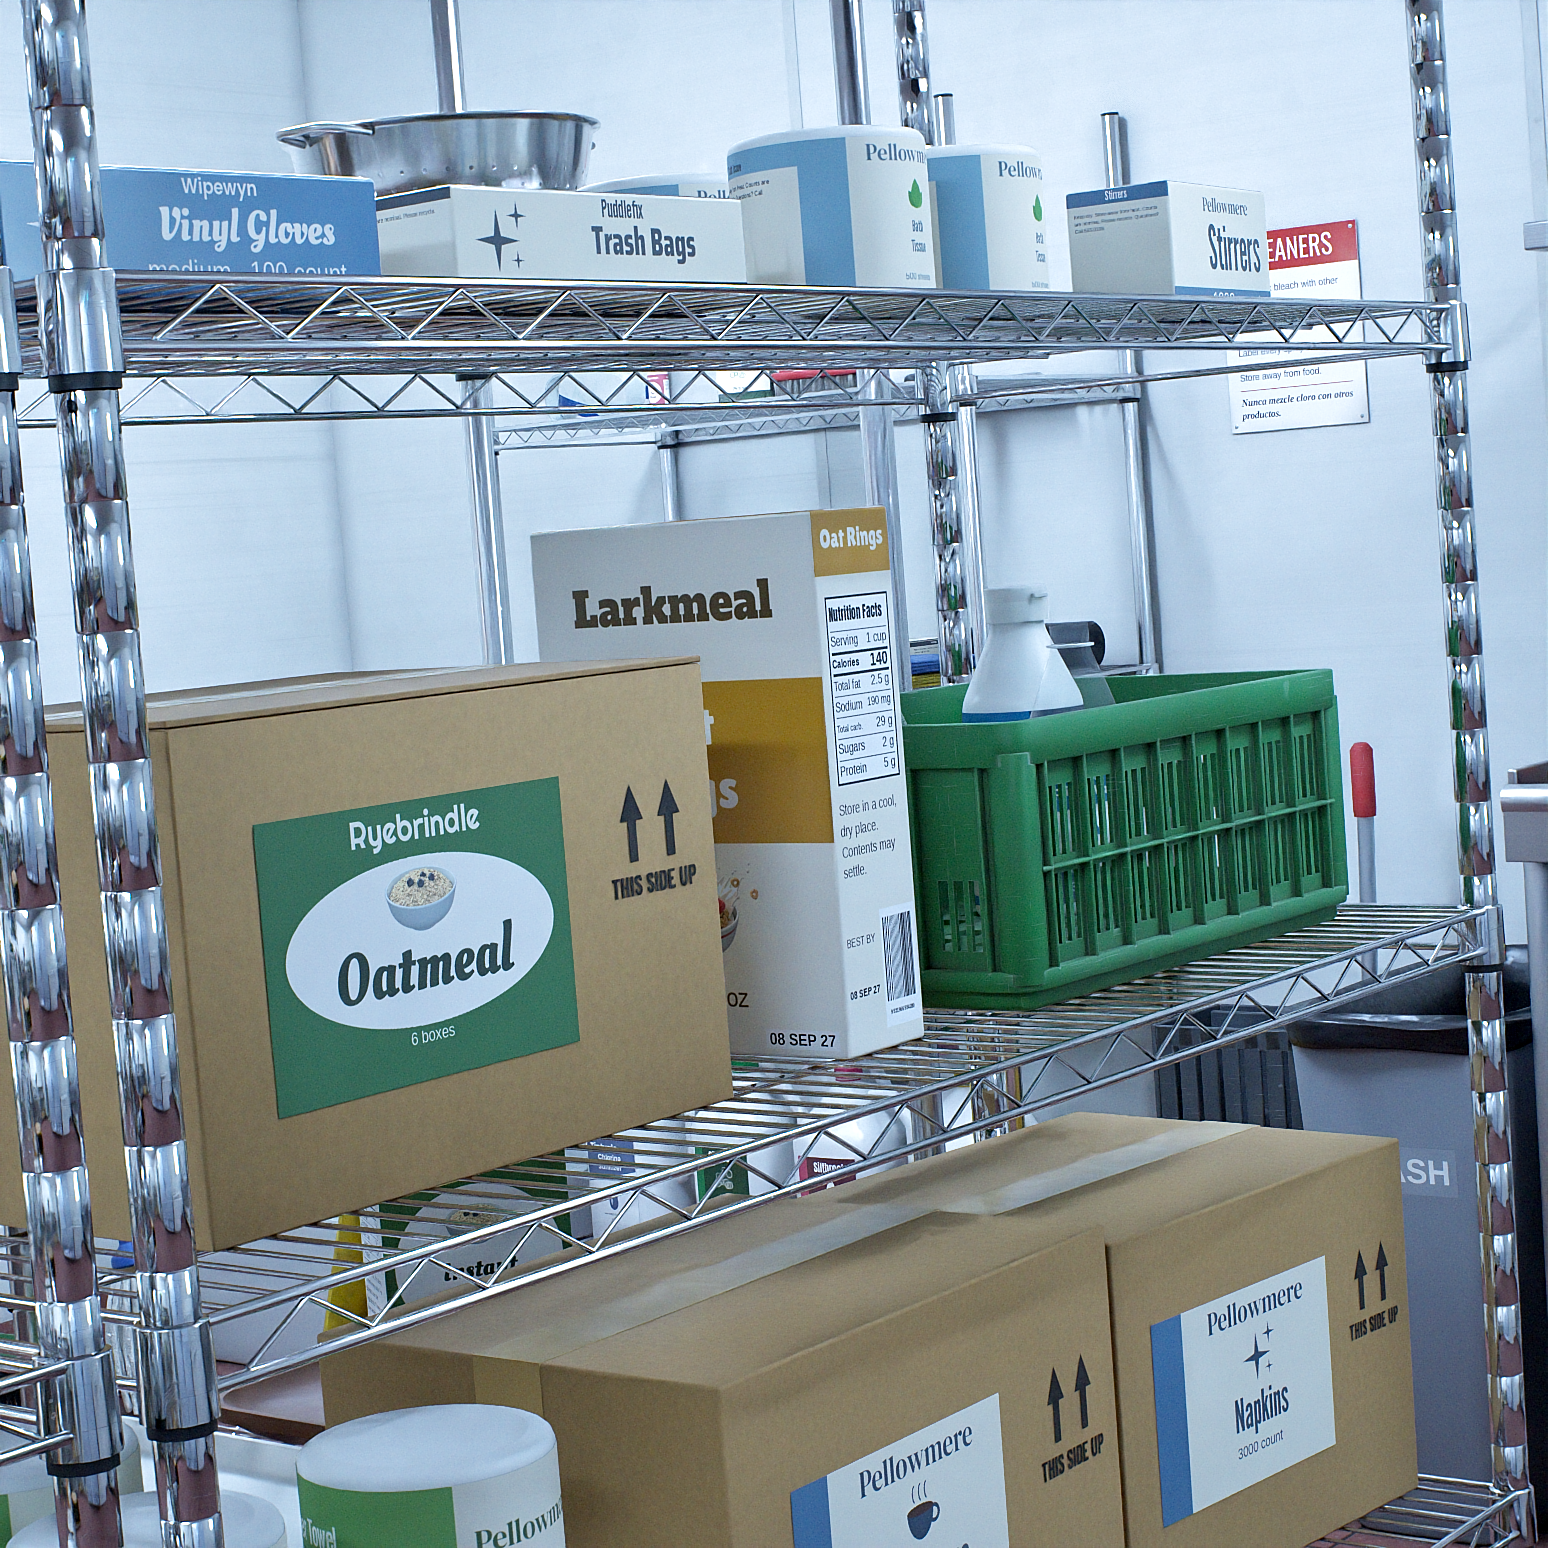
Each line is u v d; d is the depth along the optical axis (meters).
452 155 2.244
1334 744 2.112
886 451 2.413
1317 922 2.106
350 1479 1.458
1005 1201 2.068
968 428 4.201
